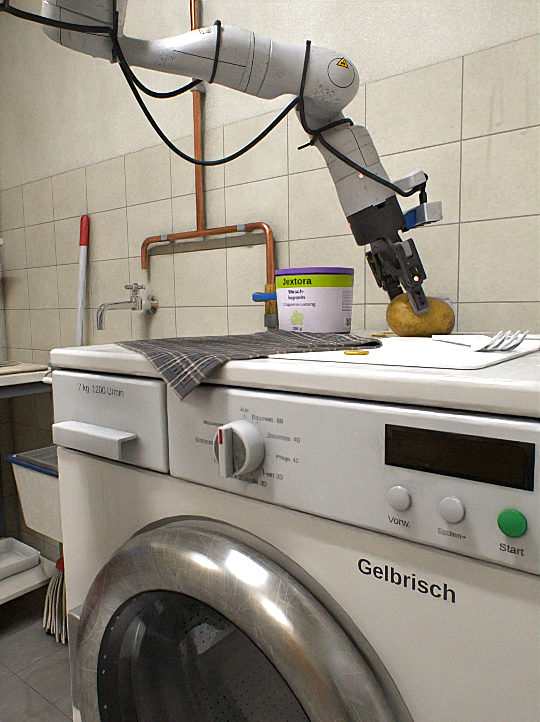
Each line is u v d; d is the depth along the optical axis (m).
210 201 1.418
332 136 0.741
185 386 0.509
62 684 1.533
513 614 0.371
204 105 1.407
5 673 1.583
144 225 1.587
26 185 1.963
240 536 0.535
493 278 1.002
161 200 1.532
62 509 0.722
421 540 0.403
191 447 0.547
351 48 1.139
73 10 0.606
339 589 0.458
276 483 0.483
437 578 0.402
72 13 0.607
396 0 1.071
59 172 1.838
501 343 0.506
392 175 1.104
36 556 1.891
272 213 1.298
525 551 0.357
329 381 0.440
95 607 0.605
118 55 0.639
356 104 1.138
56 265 1.891
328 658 0.429
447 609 0.400
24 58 1.904
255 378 0.488
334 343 0.597
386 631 0.434
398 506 0.406
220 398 0.516
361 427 0.424
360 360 0.466
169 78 1.476
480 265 1.014
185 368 0.527
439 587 0.402
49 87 1.827
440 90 1.029
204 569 0.492
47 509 1.434
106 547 0.667
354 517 0.436
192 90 1.375
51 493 1.403
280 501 0.482
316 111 0.741
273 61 0.686
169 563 0.520
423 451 0.393
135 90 0.726
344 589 0.455
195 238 1.464
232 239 1.383
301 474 0.465
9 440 2.194
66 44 0.632
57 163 1.840
